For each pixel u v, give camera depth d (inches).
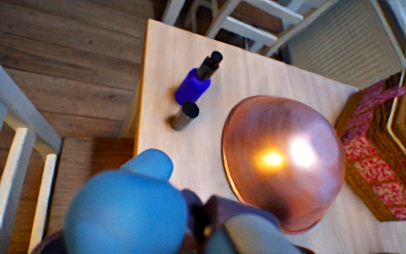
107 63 44.30
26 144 14.34
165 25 14.94
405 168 13.92
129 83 44.82
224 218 2.05
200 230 2.30
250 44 59.60
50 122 35.84
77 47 42.78
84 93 40.05
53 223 17.38
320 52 55.01
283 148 11.54
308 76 20.46
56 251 2.58
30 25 40.24
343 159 12.80
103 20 47.67
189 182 11.53
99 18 47.41
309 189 11.38
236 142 12.76
